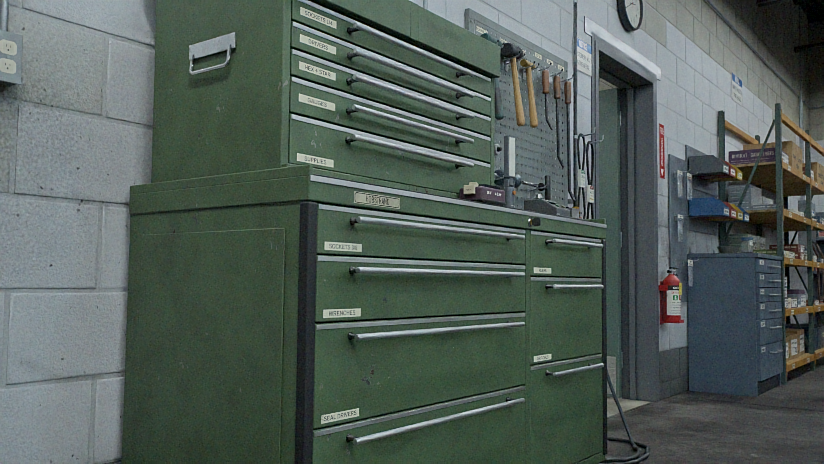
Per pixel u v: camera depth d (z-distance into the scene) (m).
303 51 1.571
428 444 1.710
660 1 4.994
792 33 8.613
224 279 1.554
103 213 1.768
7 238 1.592
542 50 3.548
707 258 5.192
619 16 4.405
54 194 1.674
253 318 1.493
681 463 3.098
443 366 1.766
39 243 1.645
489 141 2.157
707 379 5.149
